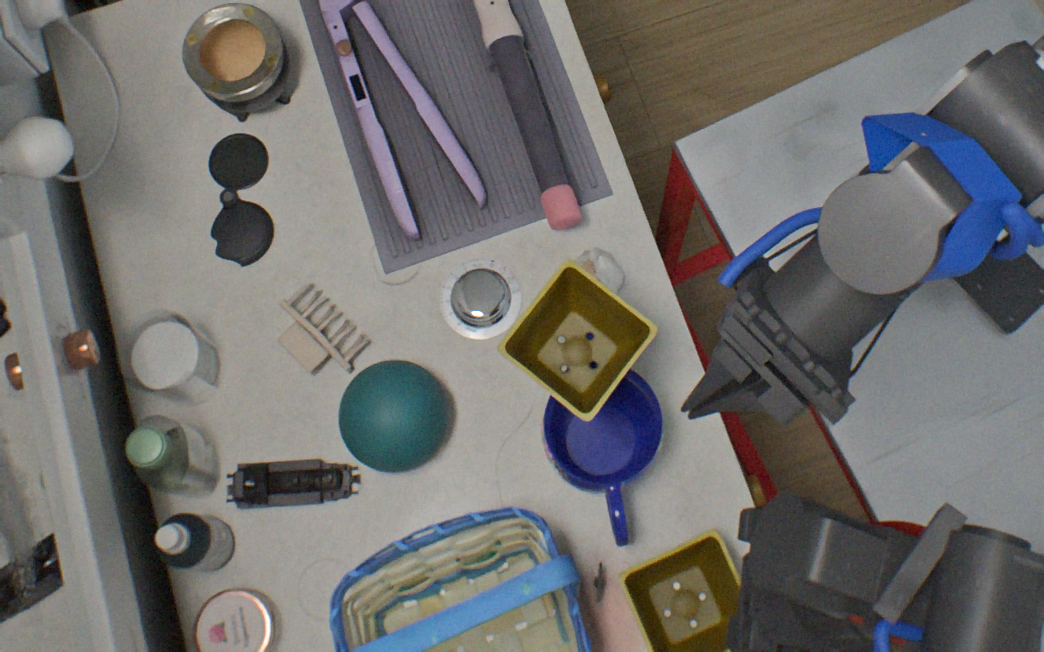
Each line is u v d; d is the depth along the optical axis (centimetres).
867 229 66.8
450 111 133.2
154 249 129.0
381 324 126.4
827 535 79.1
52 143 97.7
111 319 126.8
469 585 117.7
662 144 211.9
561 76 134.4
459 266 127.9
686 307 203.1
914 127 71.3
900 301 74.7
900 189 66.3
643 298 127.0
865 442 126.5
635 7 220.0
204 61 129.3
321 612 117.8
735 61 216.6
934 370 128.7
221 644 112.6
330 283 127.7
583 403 109.7
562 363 112.1
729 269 77.0
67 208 133.4
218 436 123.0
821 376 73.7
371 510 120.7
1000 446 126.3
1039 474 125.4
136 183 131.3
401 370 117.2
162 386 117.1
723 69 216.1
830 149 136.4
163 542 106.5
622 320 109.2
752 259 77.0
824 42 217.6
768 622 89.8
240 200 129.8
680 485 121.2
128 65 135.5
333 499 119.7
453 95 133.7
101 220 130.0
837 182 135.2
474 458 122.1
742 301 74.2
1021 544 77.9
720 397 80.2
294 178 131.3
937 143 69.4
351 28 136.3
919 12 219.2
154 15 137.3
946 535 79.1
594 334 112.8
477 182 127.4
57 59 135.8
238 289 127.6
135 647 96.5
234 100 125.2
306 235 129.3
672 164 142.0
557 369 112.0
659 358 125.0
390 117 132.9
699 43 217.7
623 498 120.8
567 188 124.4
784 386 72.6
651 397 112.9
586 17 219.4
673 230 160.1
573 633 108.7
